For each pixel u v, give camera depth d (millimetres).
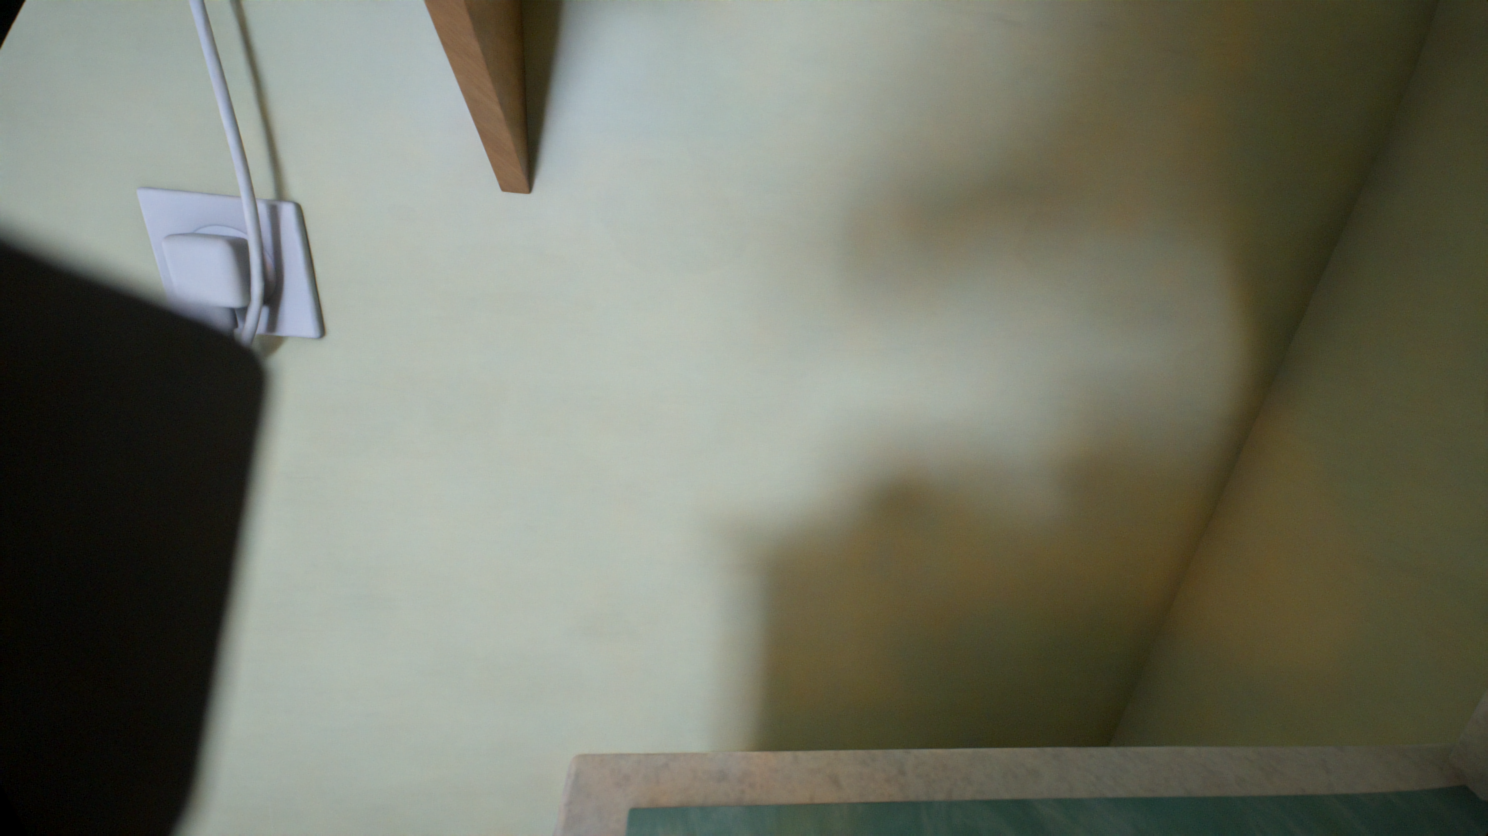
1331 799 234
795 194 375
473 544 449
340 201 352
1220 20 359
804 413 433
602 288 386
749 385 421
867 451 450
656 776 217
